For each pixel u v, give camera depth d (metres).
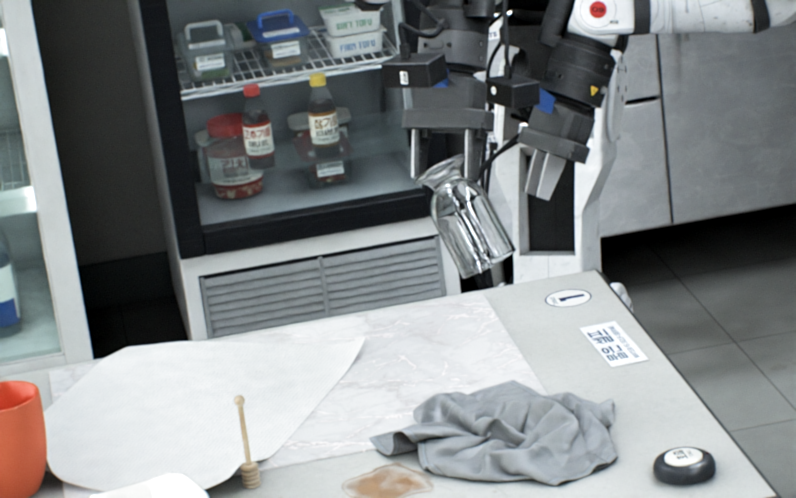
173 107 4.710
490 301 3.117
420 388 2.870
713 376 4.683
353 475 2.668
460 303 3.117
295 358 3.004
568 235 3.427
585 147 3.180
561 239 3.431
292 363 2.990
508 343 2.970
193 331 4.892
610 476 2.590
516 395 2.815
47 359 4.717
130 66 5.287
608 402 2.742
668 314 5.009
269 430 2.805
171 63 4.681
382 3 3.140
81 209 5.370
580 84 3.179
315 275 4.894
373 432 2.766
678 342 4.862
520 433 2.674
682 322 4.959
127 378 3.007
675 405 2.744
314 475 2.680
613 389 2.806
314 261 4.890
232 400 2.902
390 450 2.715
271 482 2.676
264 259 4.871
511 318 3.053
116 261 5.414
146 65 4.799
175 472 2.725
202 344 3.086
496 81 3.160
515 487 2.592
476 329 3.026
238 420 2.843
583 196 3.363
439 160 4.850
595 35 3.185
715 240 5.388
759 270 5.184
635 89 4.918
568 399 2.764
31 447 2.681
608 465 2.616
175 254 4.997
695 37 4.907
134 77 5.297
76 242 5.392
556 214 3.429
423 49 2.959
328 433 2.778
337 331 3.075
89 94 5.290
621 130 4.941
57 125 5.298
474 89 2.945
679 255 5.326
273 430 2.803
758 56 4.946
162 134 4.723
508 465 2.611
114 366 3.050
